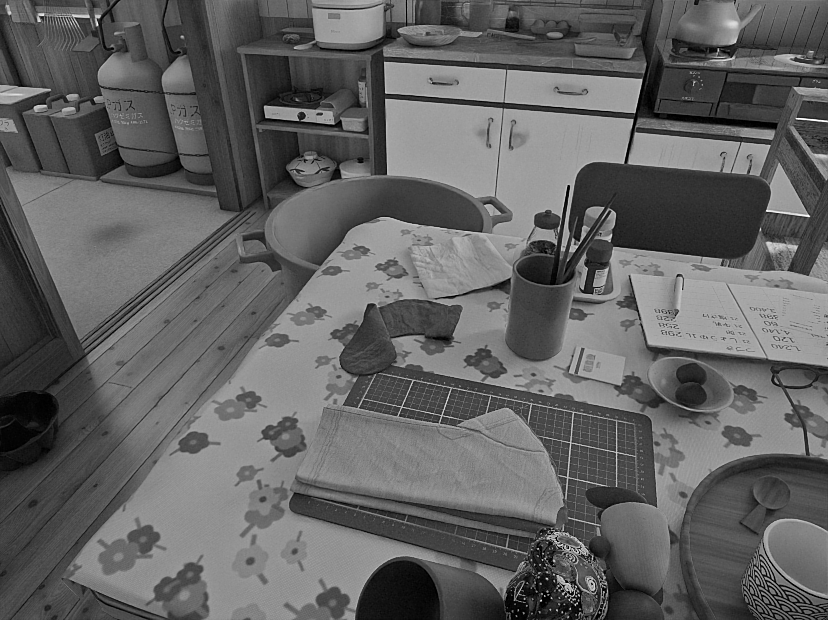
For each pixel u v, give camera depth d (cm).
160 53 296.7
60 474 146.2
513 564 51.7
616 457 61.8
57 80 328.9
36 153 313.7
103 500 139.8
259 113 253.5
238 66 253.9
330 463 59.6
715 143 188.4
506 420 64.7
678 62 180.1
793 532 46.4
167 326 198.8
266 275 226.7
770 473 59.4
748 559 51.5
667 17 216.0
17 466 146.2
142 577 50.7
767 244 174.6
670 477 60.0
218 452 62.0
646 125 191.3
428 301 86.9
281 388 70.9
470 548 53.0
